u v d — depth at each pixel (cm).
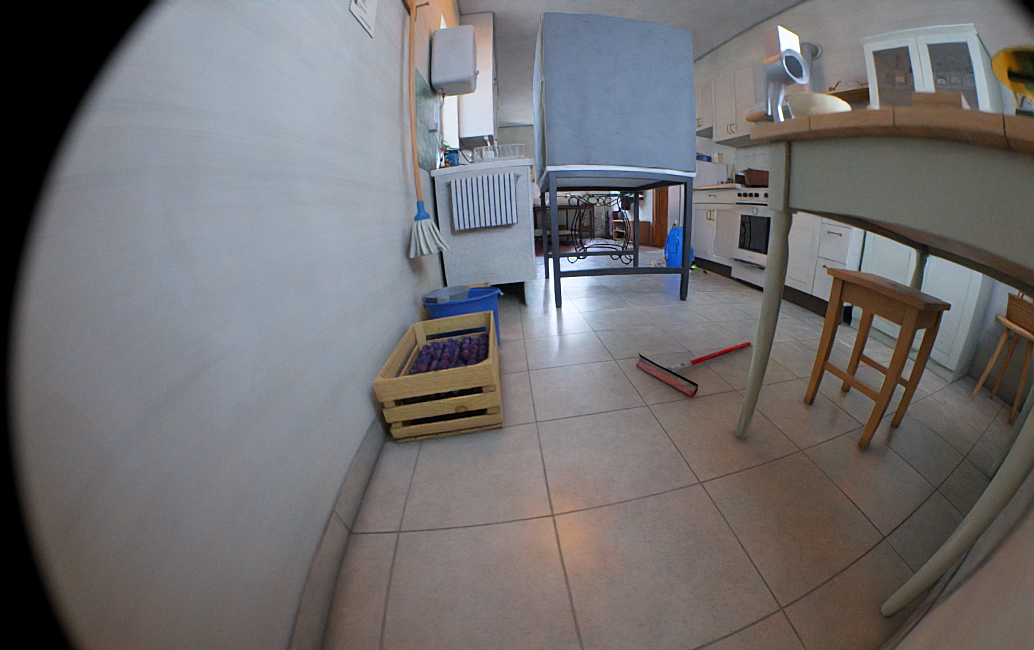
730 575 46.8
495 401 82.2
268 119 24.9
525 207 165.9
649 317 169.0
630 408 94.4
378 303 86.1
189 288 18.7
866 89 100.0
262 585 24.6
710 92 239.2
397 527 56.2
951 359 95.8
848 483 60.7
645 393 101.3
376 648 33.5
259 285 33.8
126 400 9.3
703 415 89.7
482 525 58.8
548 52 110.3
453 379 76.1
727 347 133.0
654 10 171.0
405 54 76.5
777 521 55.4
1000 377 74.5
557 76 118.8
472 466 73.6
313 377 50.6
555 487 68.0
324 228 52.9
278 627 23.8
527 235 174.3
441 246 112.6
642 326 156.4
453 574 48.4
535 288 239.8
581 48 111.6
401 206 104.2
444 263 170.3
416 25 76.5
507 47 241.9
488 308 126.4
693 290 228.0
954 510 43.6
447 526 57.8
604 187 241.7
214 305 23.9
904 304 52.9
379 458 74.7
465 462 74.8
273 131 27.5
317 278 52.2
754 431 81.8
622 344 136.5
